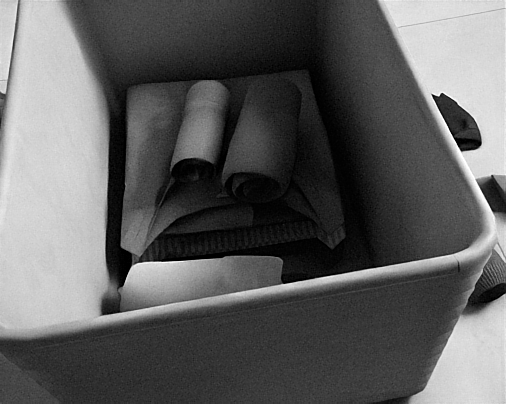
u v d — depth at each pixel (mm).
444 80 942
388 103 580
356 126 709
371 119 643
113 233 701
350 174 768
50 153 563
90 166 675
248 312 394
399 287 403
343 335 457
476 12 1049
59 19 701
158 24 784
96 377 443
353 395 572
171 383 468
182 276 585
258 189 641
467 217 433
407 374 555
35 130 542
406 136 540
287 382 512
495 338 656
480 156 834
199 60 828
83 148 666
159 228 661
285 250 724
